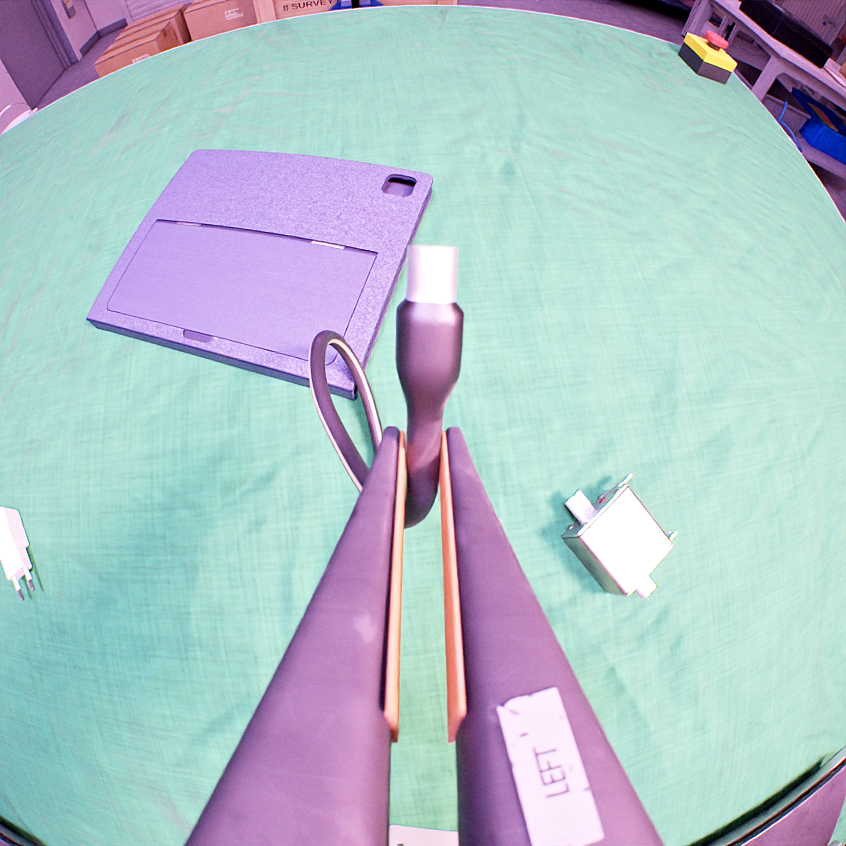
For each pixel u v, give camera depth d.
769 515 0.267
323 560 0.255
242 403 0.280
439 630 0.246
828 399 0.296
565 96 0.385
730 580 0.254
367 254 0.295
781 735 0.212
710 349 0.302
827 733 0.205
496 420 0.281
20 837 0.140
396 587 0.067
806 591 0.249
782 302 0.322
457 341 0.082
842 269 0.348
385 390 0.284
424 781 0.216
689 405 0.288
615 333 0.301
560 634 0.245
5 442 0.265
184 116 0.368
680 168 0.362
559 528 0.264
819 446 0.283
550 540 0.262
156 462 0.267
